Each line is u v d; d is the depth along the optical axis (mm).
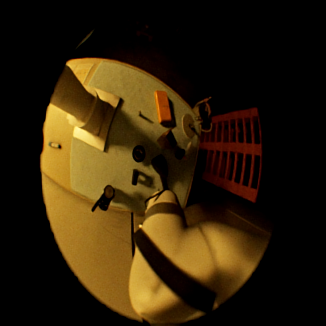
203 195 855
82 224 87
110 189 171
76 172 132
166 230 52
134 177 230
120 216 246
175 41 809
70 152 106
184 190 435
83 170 154
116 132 218
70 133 95
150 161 302
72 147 111
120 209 255
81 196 147
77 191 134
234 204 711
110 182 226
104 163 207
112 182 230
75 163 127
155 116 285
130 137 248
